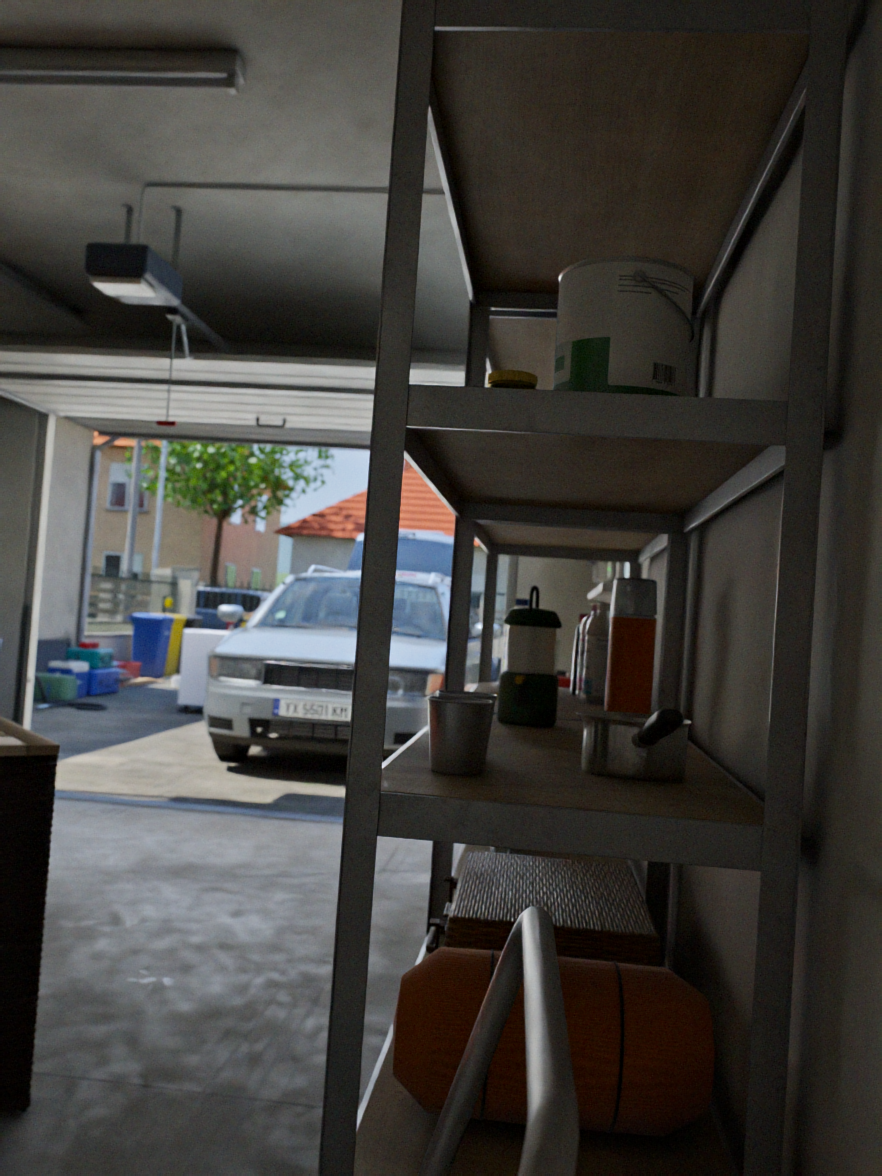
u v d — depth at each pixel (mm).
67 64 2650
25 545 5594
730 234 1663
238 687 6907
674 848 1038
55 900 3883
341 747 6818
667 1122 1208
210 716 7056
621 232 1720
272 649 7022
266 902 4048
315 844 5099
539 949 717
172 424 3954
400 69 1095
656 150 1418
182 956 3371
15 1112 2295
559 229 1726
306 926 3778
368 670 1073
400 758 1327
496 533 2743
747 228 1700
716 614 1757
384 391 1083
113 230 3962
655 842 1041
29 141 3224
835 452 1066
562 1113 485
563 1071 527
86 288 4743
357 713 1073
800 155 1329
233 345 5519
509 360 2615
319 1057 2684
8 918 2270
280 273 4336
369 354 5441
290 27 2489
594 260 1132
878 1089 815
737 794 1220
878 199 973
